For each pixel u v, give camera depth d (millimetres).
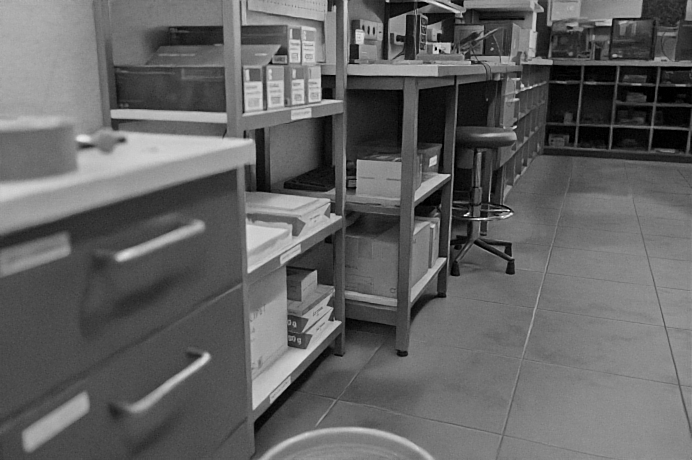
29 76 1194
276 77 1384
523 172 5205
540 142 6314
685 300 2441
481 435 1546
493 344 2051
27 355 549
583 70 6020
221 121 1258
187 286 769
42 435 574
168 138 862
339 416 1627
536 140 5887
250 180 1957
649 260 2943
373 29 2879
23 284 538
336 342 1955
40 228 549
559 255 3012
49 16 1223
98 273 623
